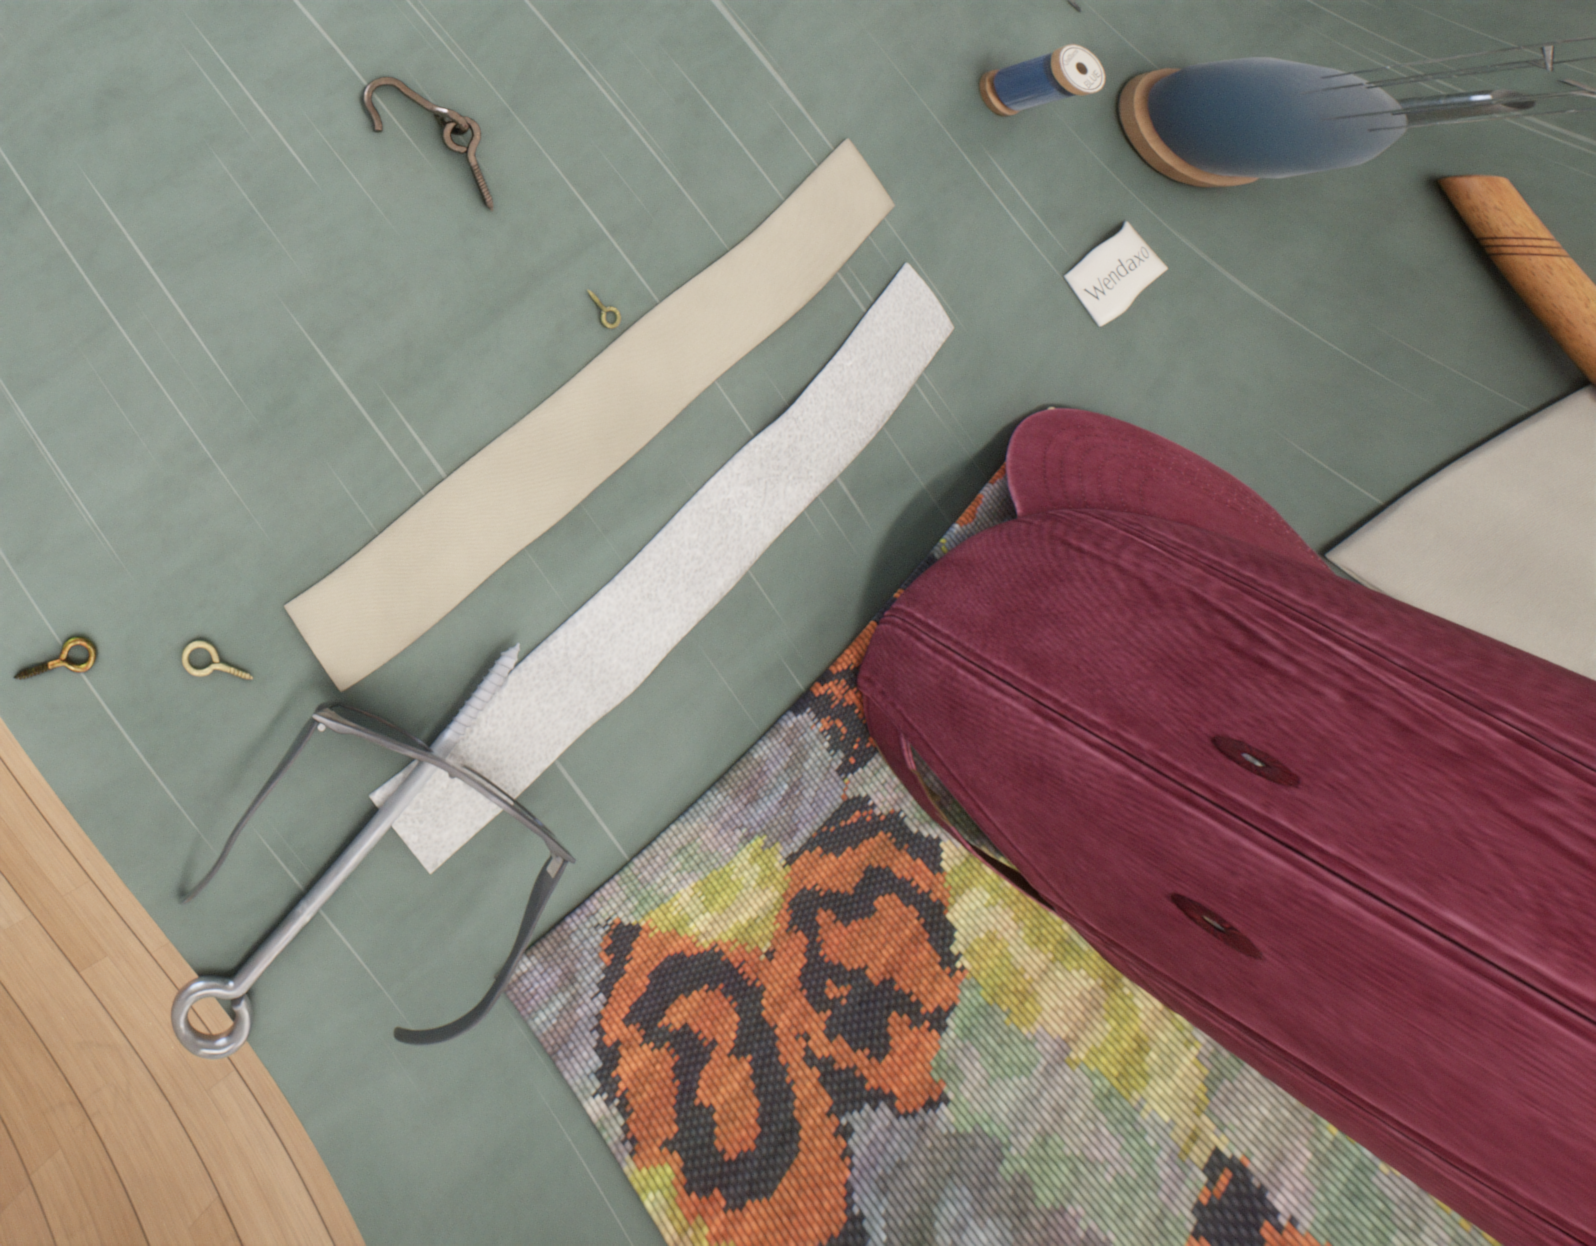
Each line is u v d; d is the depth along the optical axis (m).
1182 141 0.325
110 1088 0.875
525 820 0.236
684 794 0.264
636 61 0.356
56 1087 0.875
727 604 0.287
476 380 0.316
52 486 0.306
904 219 0.333
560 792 0.267
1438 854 0.171
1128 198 0.334
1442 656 0.192
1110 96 0.351
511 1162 0.229
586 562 0.294
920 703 0.240
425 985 0.246
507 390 0.315
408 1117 0.233
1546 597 0.282
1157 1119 0.236
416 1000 0.244
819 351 0.316
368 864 0.261
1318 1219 0.234
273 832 0.266
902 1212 0.227
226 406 0.314
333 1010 0.244
